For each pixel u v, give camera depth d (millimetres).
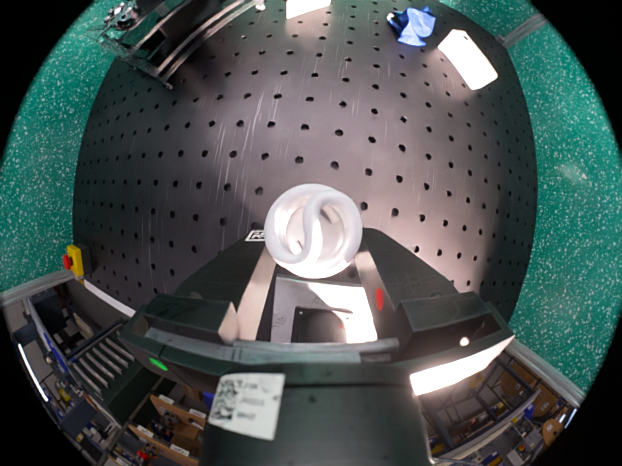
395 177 263
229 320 54
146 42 124
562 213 182
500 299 299
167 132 246
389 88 243
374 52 232
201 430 682
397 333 55
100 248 271
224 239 272
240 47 227
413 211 270
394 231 274
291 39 227
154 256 274
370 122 252
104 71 188
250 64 234
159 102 236
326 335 209
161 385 980
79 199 252
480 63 169
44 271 143
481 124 248
